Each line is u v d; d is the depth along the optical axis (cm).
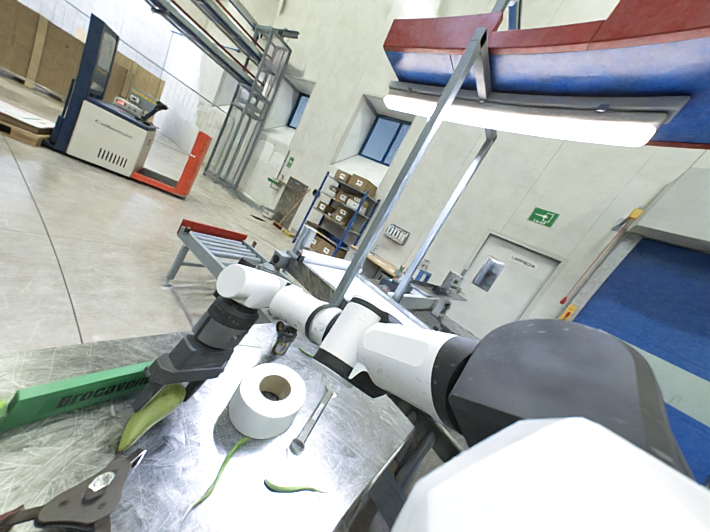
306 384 74.0
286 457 54.3
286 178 689.7
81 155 380.7
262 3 794.8
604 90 99.9
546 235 355.0
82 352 55.9
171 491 43.2
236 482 47.2
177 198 440.2
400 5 564.3
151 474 43.9
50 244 205.0
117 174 404.7
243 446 52.3
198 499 43.6
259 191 746.9
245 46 671.3
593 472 7.8
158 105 402.0
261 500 46.8
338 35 658.5
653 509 6.9
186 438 49.4
